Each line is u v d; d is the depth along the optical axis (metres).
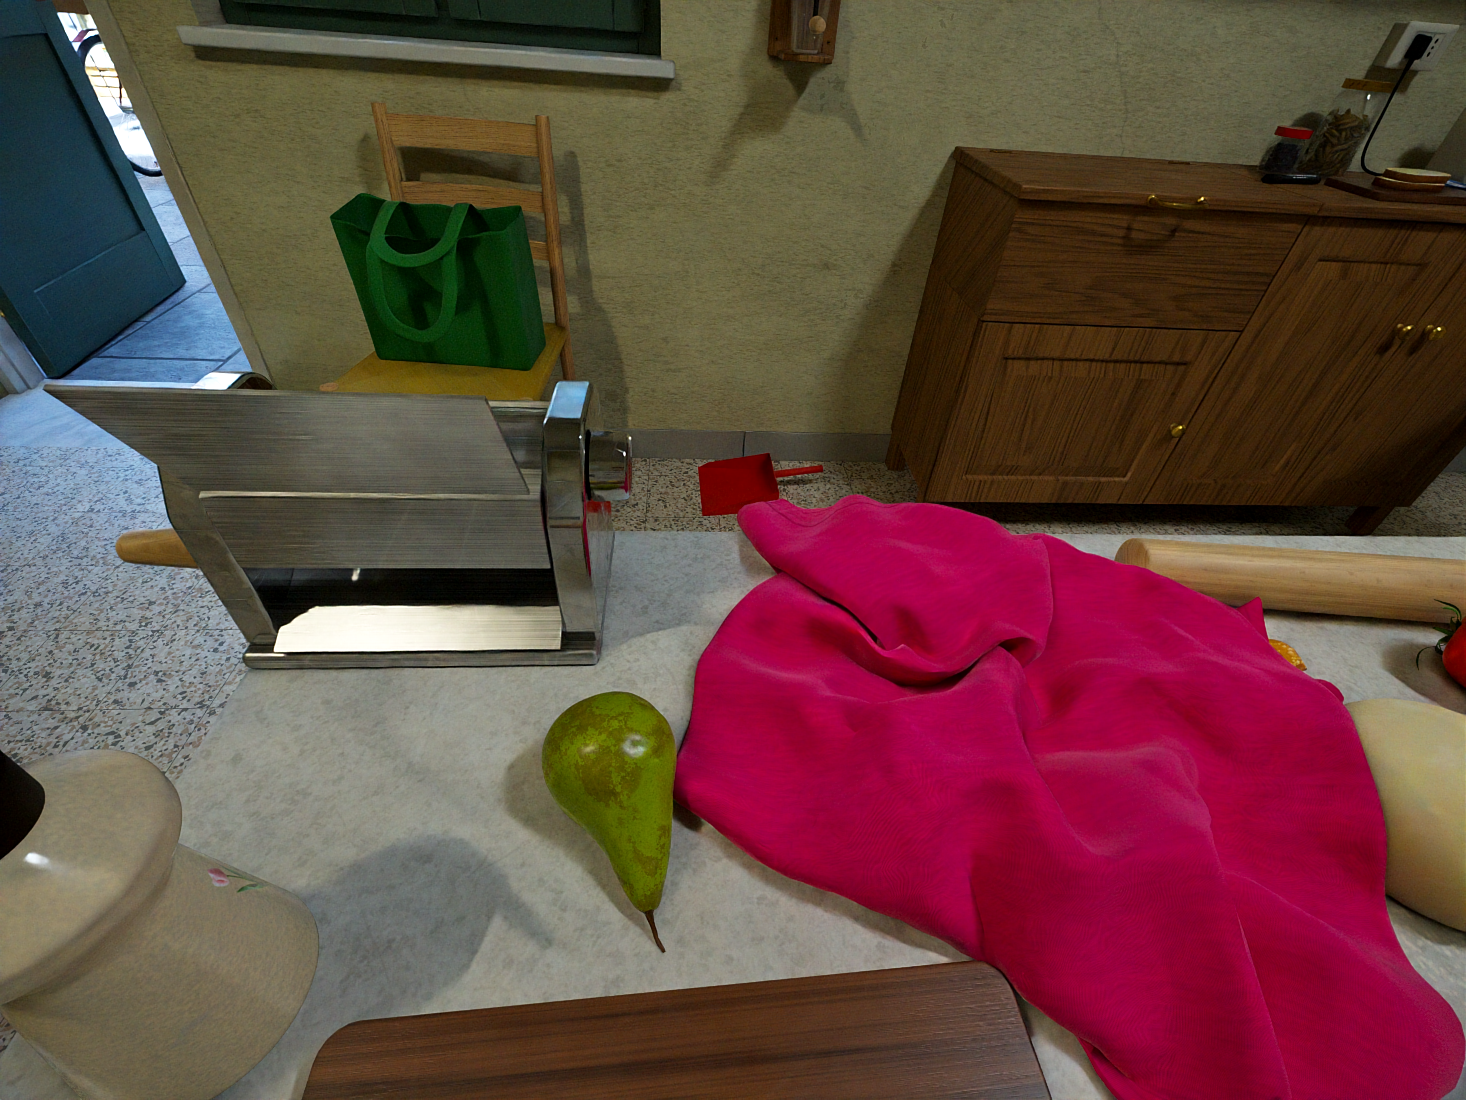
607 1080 0.226
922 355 1.711
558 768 0.282
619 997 0.245
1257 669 0.359
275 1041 0.229
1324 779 0.315
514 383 1.333
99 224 2.333
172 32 1.274
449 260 1.170
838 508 0.454
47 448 1.823
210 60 1.305
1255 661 0.376
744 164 1.487
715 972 0.266
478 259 1.232
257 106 1.359
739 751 0.333
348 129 1.395
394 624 0.365
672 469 1.940
